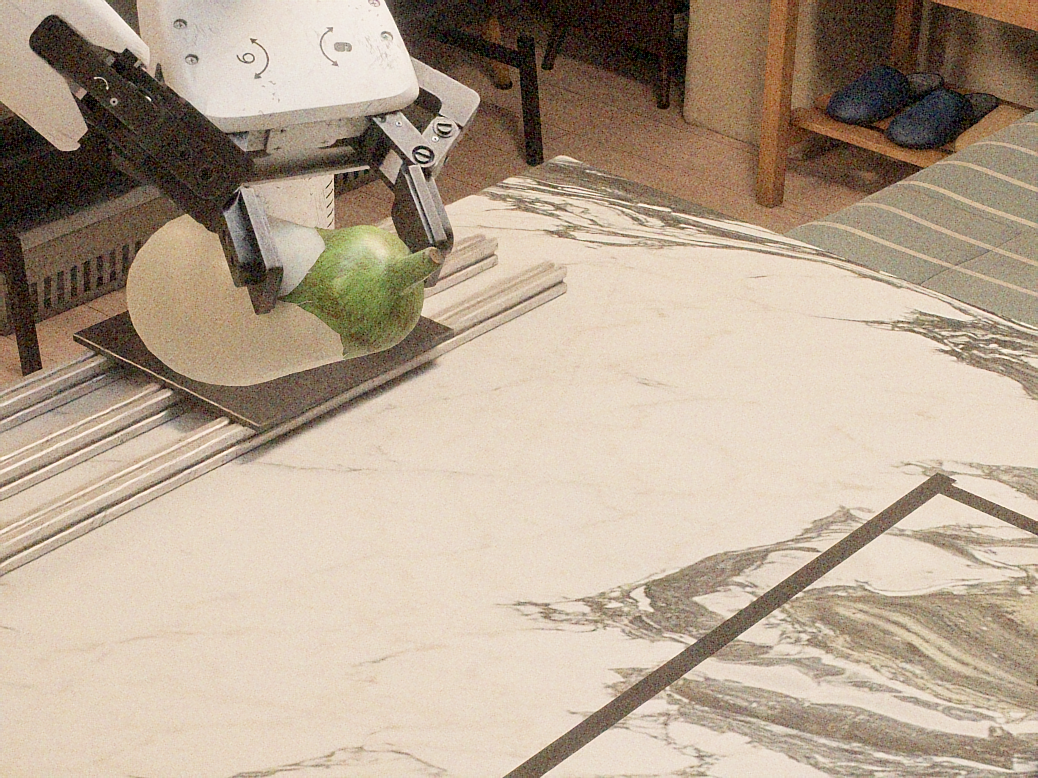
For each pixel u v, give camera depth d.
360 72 0.976
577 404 1.580
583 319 1.687
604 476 1.501
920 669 1.327
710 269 1.761
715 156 4.247
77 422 1.504
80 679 1.302
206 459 1.492
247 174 0.915
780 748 1.262
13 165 3.620
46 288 3.719
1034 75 4.195
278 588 1.383
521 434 1.544
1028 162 3.026
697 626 1.359
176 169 0.893
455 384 1.600
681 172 4.182
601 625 1.358
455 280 1.727
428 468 1.504
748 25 4.199
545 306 1.703
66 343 3.582
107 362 1.581
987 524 1.461
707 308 1.706
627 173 4.173
